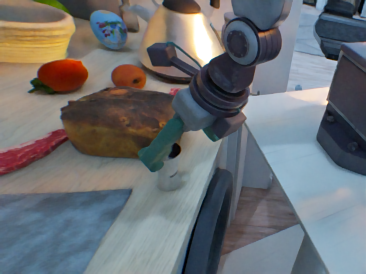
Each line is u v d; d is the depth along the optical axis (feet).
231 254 4.325
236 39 0.906
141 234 1.403
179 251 1.378
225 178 2.850
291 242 4.663
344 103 1.957
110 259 1.306
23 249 1.309
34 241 1.329
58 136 1.741
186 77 2.387
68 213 1.419
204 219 2.408
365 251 1.495
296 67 9.900
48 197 1.470
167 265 1.318
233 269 4.168
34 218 1.395
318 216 1.599
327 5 12.204
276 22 0.905
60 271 1.252
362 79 1.765
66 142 1.753
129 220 1.446
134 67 2.159
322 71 10.081
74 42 2.614
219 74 1.022
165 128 1.145
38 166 1.610
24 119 1.844
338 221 1.602
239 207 5.024
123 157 1.735
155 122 1.646
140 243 1.371
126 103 1.647
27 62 2.257
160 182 1.584
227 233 4.613
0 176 1.554
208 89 1.042
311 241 1.480
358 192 1.804
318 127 2.263
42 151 1.642
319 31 6.194
